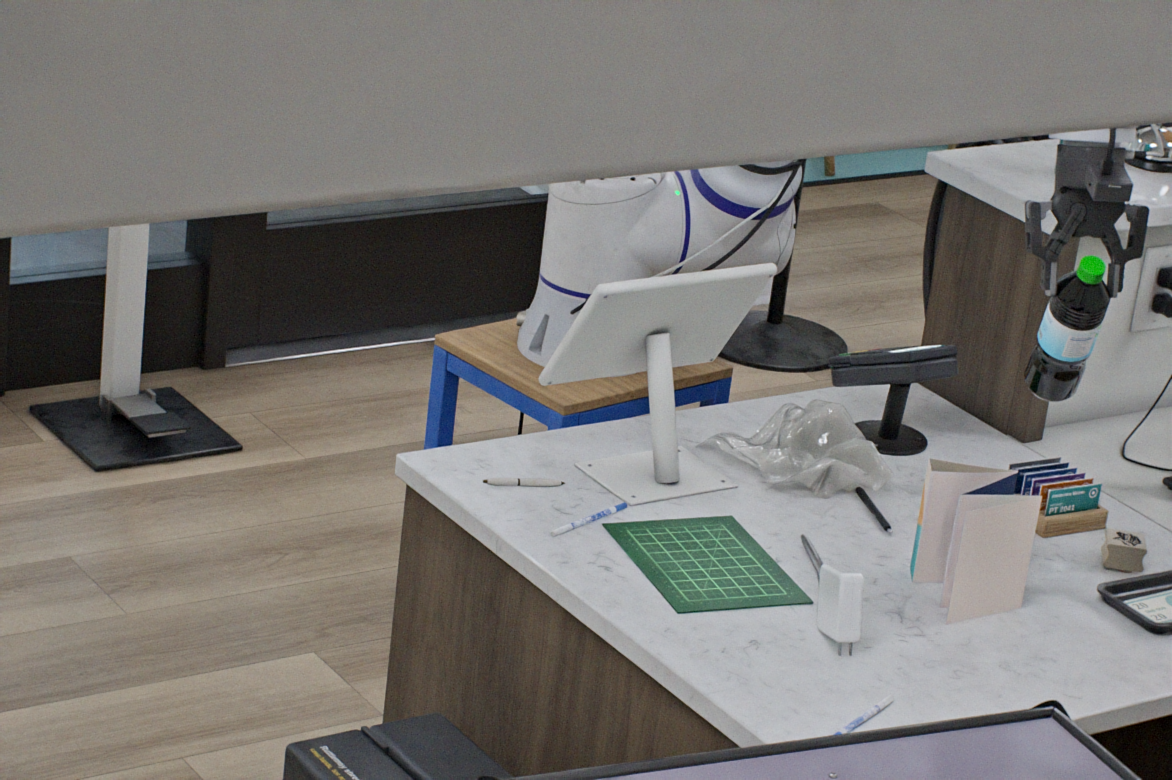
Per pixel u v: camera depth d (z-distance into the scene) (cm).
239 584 501.9
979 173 404.4
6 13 26.7
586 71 30.6
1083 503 378.4
